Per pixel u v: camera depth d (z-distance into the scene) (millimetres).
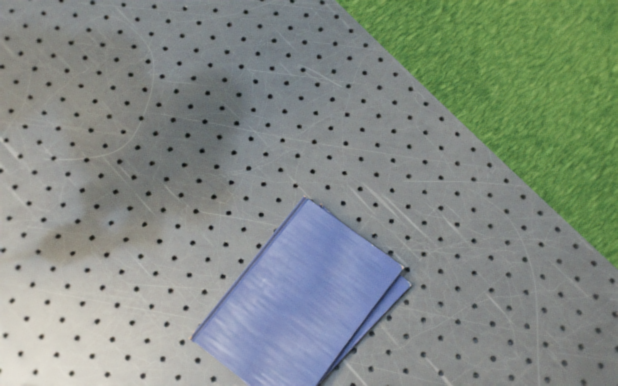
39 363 824
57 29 946
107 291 846
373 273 833
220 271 854
